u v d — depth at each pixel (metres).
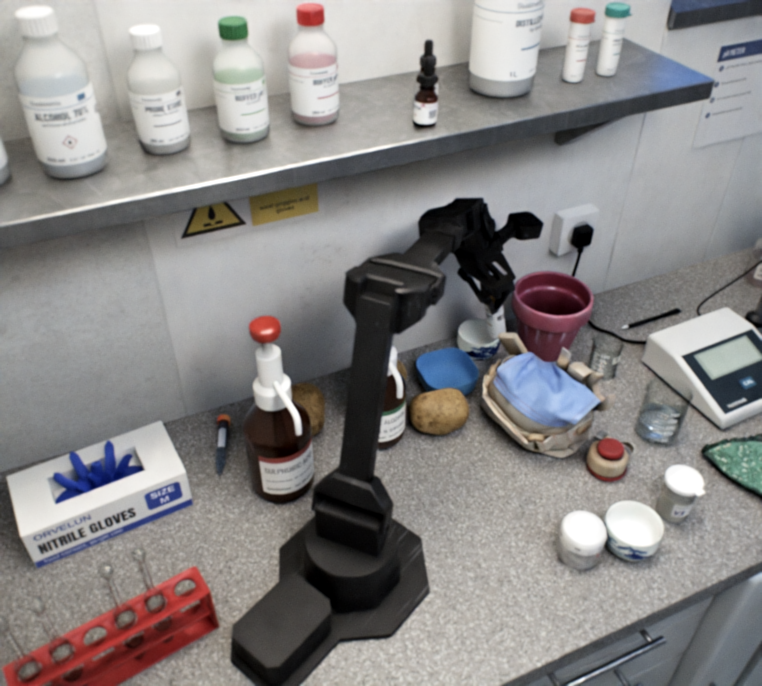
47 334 1.142
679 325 1.359
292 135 0.960
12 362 1.146
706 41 1.340
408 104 1.034
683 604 1.034
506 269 1.186
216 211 1.133
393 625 0.981
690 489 1.065
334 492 0.949
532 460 1.209
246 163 0.900
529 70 1.034
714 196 1.607
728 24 1.338
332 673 0.942
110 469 1.095
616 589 1.031
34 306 1.106
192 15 0.959
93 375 1.221
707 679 1.322
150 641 0.931
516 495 1.155
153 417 1.325
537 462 1.206
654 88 1.074
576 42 1.056
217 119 0.999
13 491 1.071
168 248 1.141
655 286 1.574
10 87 0.921
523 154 1.320
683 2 1.275
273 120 0.995
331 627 0.970
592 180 1.428
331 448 1.231
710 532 1.101
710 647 1.249
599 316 1.497
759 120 1.517
